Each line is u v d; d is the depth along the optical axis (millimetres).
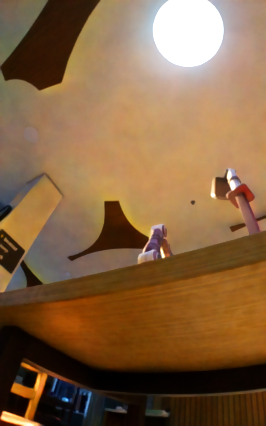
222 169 2463
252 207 2730
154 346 423
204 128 2198
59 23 1628
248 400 1853
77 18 1594
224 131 2183
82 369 609
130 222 3181
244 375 459
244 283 251
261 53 1646
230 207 2781
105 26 1694
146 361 504
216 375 492
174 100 2063
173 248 3411
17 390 870
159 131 2290
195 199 2780
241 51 1673
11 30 1738
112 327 383
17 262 2068
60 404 3397
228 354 419
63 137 2469
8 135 2521
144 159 2525
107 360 544
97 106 2197
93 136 2421
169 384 530
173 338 383
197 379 507
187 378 521
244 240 254
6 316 448
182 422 1984
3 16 1642
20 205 2321
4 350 429
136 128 2302
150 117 2207
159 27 1355
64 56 1822
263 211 2743
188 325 340
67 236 3567
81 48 1839
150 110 2160
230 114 2062
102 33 1737
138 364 532
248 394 1900
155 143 2383
